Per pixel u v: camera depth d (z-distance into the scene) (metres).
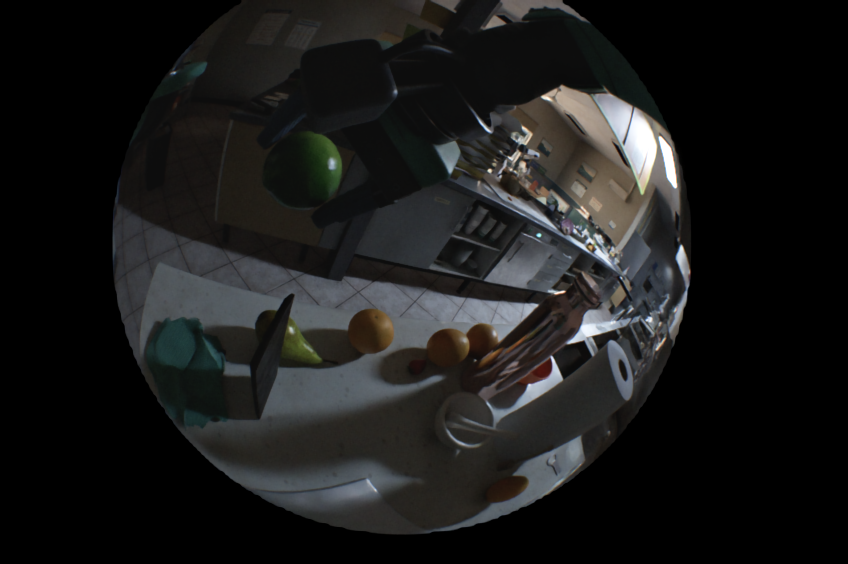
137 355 0.450
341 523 0.104
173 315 0.235
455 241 2.379
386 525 0.123
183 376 0.178
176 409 0.124
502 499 0.167
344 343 0.370
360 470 0.217
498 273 2.115
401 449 0.265
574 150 7.468
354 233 1.523
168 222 1.239
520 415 0.312
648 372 0.390
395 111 0.097
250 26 2.329
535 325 0.308
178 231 1.261
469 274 2.110
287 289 1.479
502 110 0.093
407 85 0.066
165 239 1.142
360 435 0.262
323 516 0.110
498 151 1.663
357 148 0.120
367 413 0.294
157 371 0.140
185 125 2.204
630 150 1.577
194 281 0.298
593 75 0.057
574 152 7.467
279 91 1.554
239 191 1.208
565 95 4.240
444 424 0.276
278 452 0.190
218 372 0.215
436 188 1.495
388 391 0.337
